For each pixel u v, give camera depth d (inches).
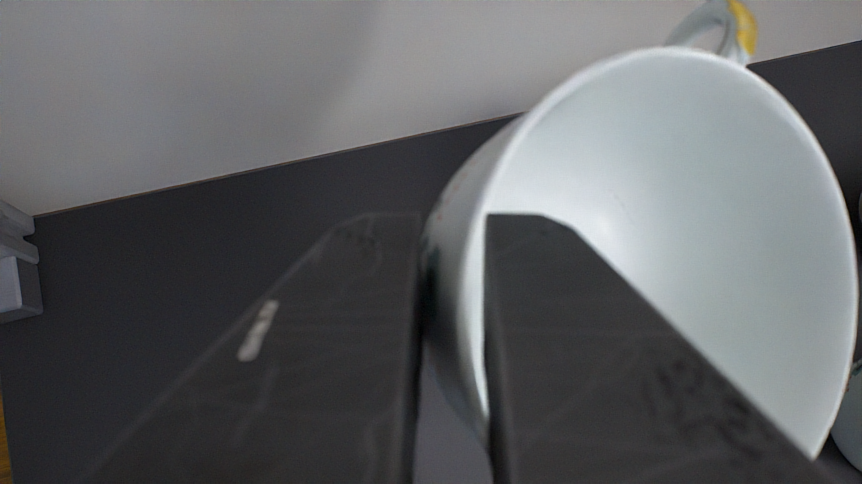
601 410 2.85
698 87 4.85
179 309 14.58
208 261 14.94
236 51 10.62
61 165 12.75
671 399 2.91
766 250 5.64
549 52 13.92
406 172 16.11
